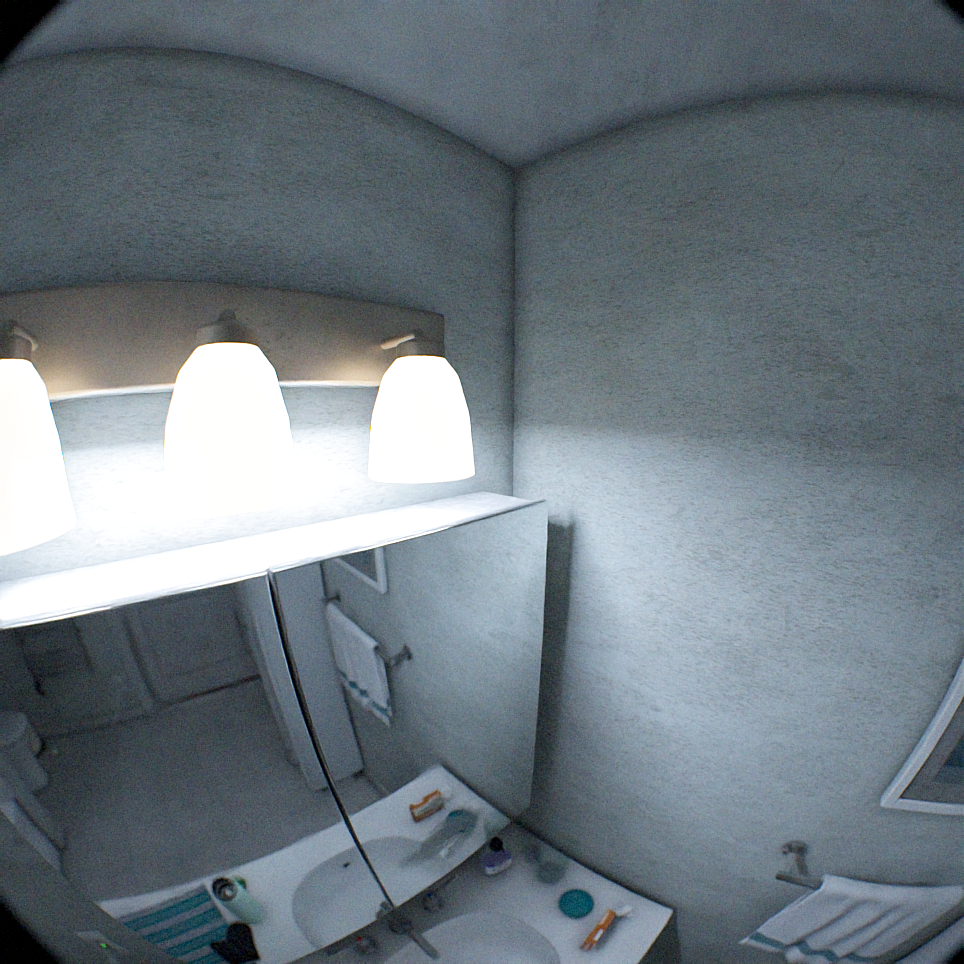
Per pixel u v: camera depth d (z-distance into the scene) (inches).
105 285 7.78
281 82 10.24
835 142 9.30
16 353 4.23
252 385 9.36
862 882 7.53
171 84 6.39
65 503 6.25
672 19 7.61
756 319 15.00
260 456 9.53
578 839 26.78
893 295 10.01
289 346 13.98
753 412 15.91
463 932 20.67
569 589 24.83
